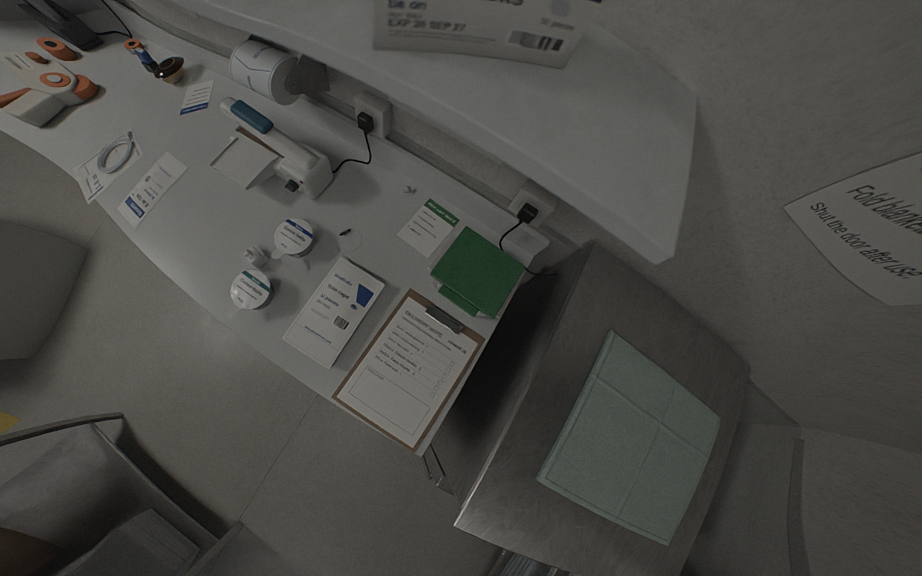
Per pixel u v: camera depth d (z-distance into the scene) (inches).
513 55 9.16
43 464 34.52
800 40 7.82
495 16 7.71
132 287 53.06
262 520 46.99
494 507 17.14
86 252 51.57
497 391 24.31
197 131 28.19
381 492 52.68
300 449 52.25
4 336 40.52
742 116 10.82
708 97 11.29
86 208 54.23
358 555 48.42
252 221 26.79
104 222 54.65
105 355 47.83
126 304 51.85
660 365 21.76
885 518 21.21
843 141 9.03
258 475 49.39
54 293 45.35
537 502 17.61
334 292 24.98
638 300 22.92
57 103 25.03
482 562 51.56
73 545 32.82
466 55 9.08
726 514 29.93
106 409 44.92
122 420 45.37
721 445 20.92
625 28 11.06
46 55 27.18
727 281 19.67
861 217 10.37
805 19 7.52
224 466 48.46
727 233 16.64
